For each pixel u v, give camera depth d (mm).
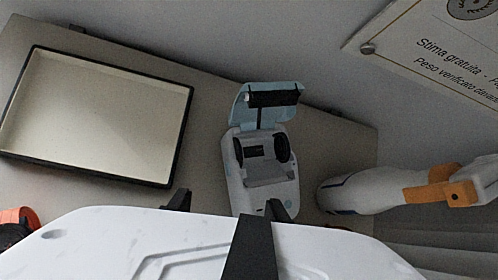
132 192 317
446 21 232
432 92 365
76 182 301
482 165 203
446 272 421
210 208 342
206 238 67
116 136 320
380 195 295
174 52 388
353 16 270
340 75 370
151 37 363
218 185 352
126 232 65
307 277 56
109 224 68
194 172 346
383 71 344
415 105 405
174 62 372
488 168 194
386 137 536
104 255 54
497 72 278
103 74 331
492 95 317
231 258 52
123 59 350
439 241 483
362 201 309
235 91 390
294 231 80
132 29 353
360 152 436
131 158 320
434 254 466
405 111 427
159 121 341
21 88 288
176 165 321
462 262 417
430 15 230
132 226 68
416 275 65
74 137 305
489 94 316
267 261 53
